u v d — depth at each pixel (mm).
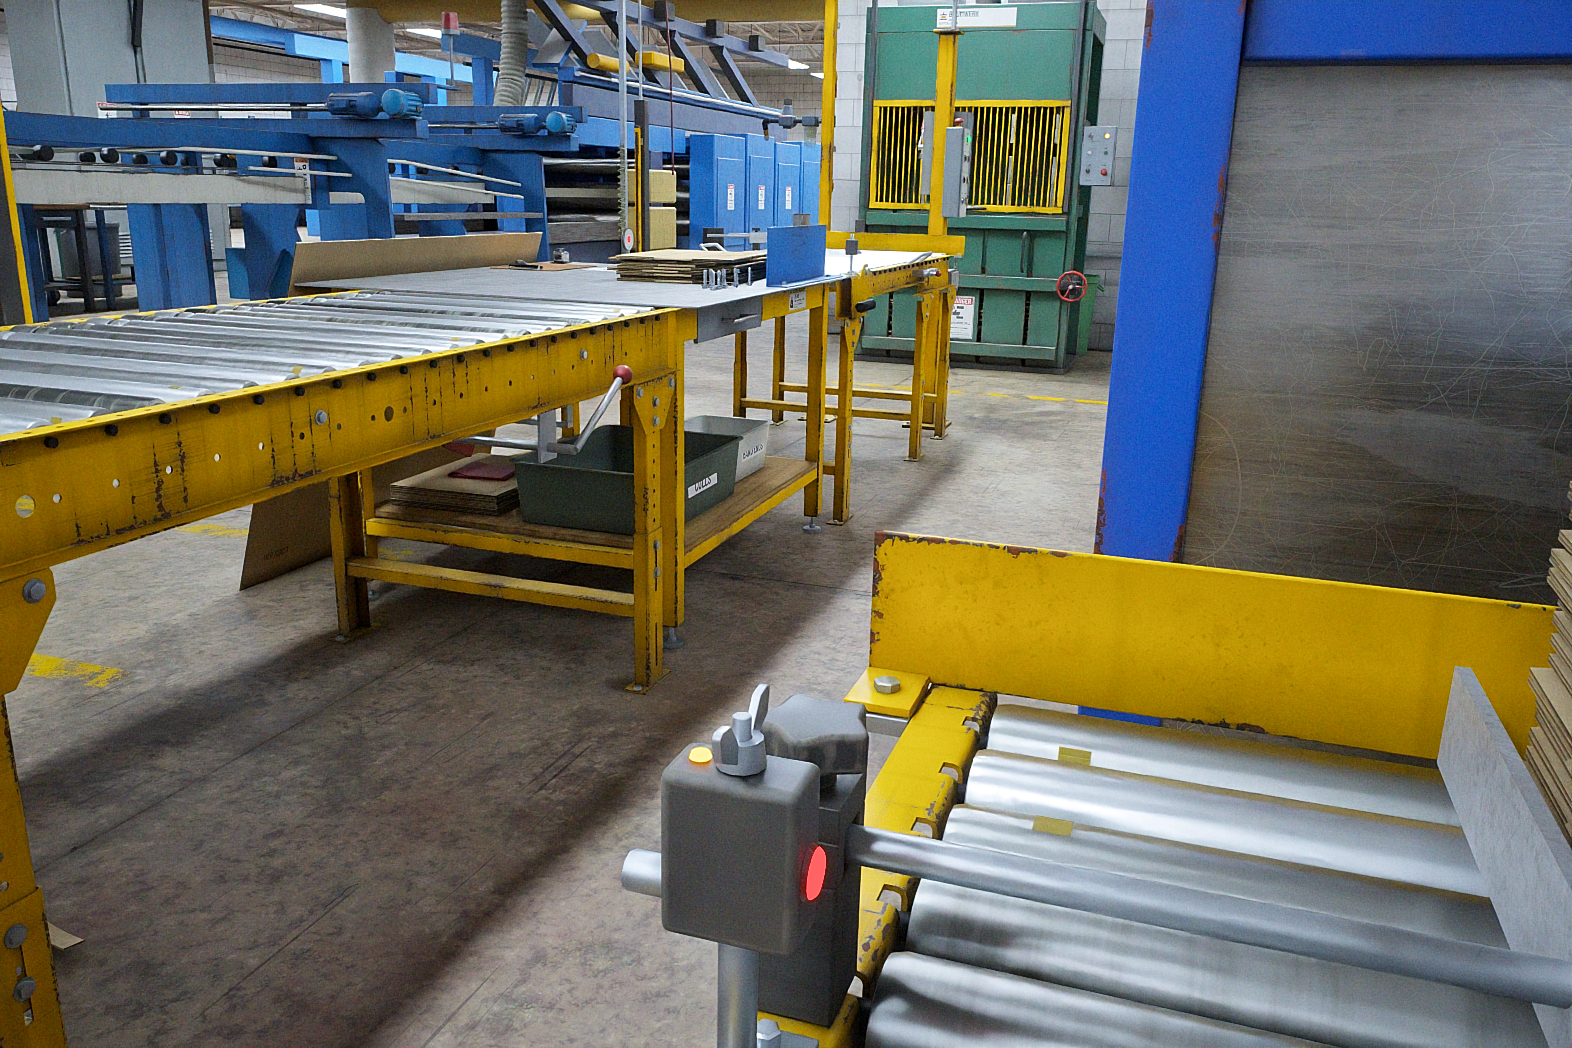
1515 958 329
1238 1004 412
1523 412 803
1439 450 825
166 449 1432
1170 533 839
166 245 7203
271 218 8546
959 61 7652
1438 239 794
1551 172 764
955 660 663
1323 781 559
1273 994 410
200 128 7347
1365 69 783
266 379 1622
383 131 8024
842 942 393
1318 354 835
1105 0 8647
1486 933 442
